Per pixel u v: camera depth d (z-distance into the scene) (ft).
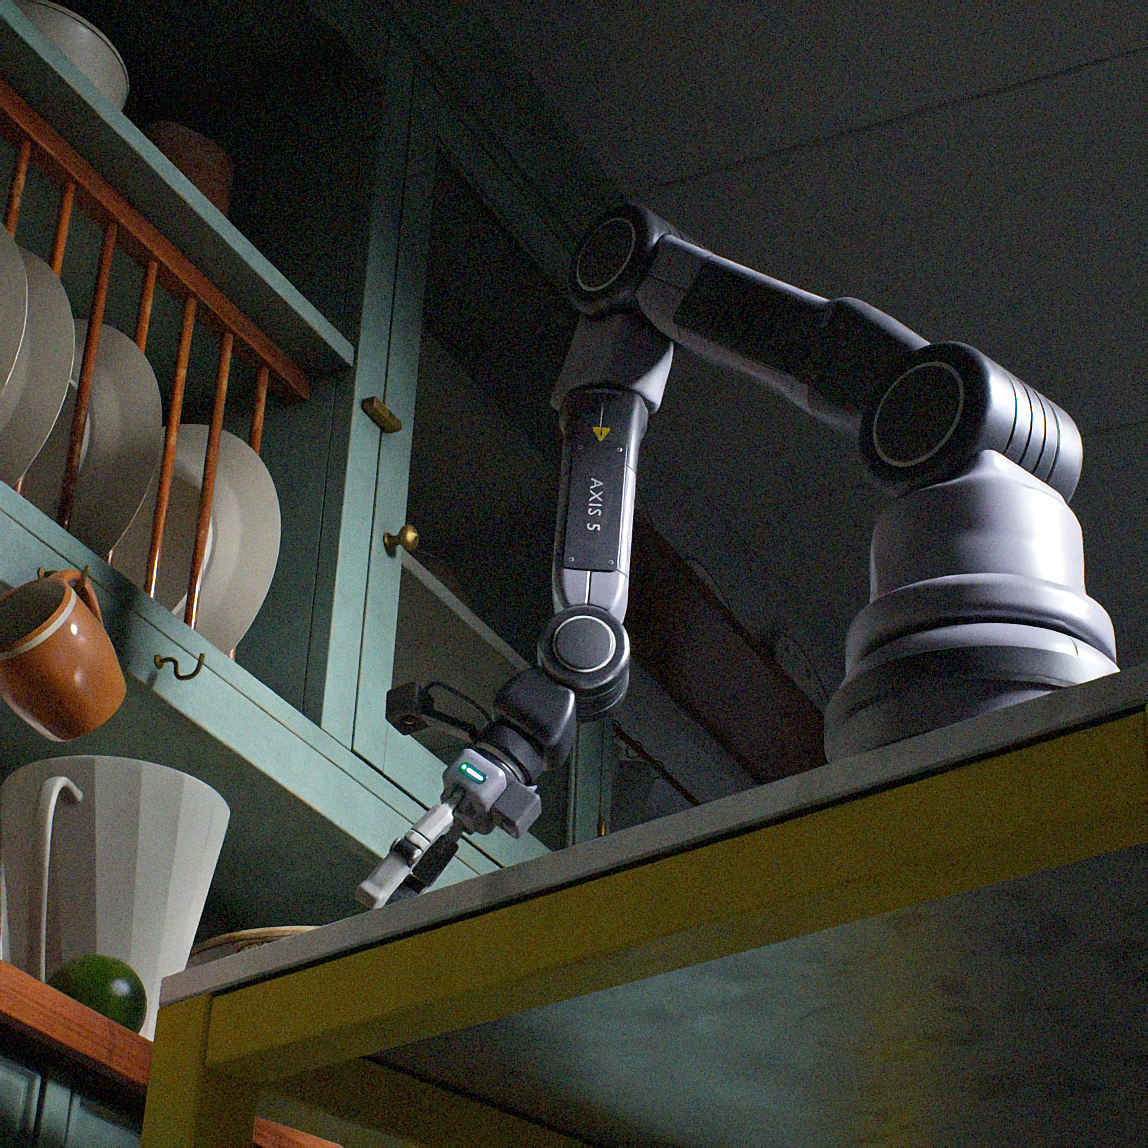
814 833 3.296
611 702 5.275
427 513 8.441
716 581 11.556
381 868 4.967
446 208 8.297
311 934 3.895
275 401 7.053
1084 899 3.550
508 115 8.119
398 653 7.660
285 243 7.343
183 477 6.582
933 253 10.108
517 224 8.127
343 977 3.813
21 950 4.786
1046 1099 4.304
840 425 4.856
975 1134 4.485
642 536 9.739
